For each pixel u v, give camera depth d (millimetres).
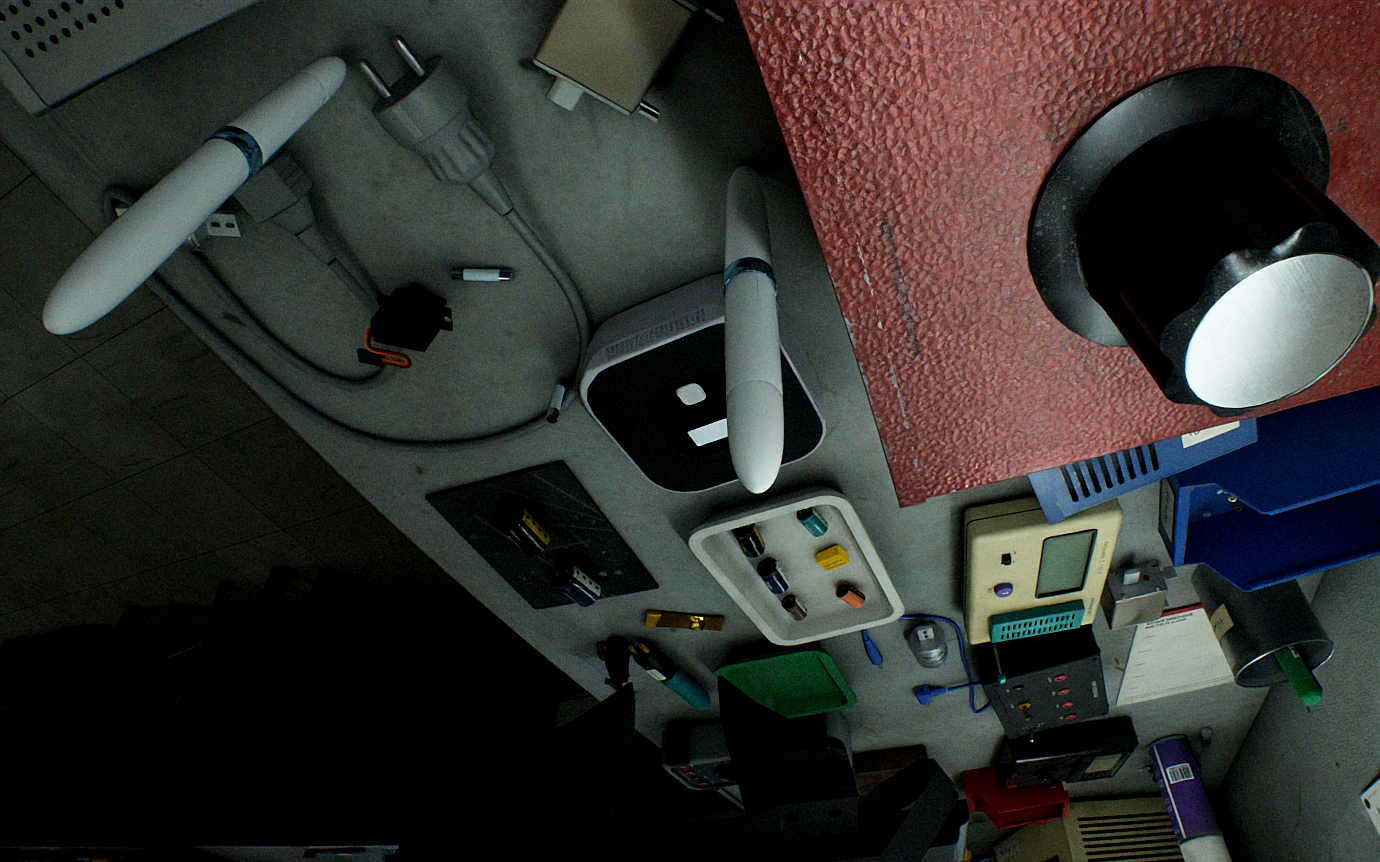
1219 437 363
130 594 2098
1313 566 440
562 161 320
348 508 1744
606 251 354
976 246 192
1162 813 983
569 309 378
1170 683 711
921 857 174
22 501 1757
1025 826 1066
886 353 218
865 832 198
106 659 2018
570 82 265
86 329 1333
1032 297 204
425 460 460
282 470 1645
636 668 658
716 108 303
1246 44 149
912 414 237
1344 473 382
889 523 504
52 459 1627
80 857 1455
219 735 1600
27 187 1101
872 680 678
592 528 503
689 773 734
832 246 192
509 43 280
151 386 1449
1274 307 141
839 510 460
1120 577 545
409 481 475
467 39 278
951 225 188
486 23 274
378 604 2070
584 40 253
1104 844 946
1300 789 713
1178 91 156
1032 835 1044
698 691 663
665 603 576
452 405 426
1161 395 230
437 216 338
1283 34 147
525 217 340
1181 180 154
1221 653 666
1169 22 147
